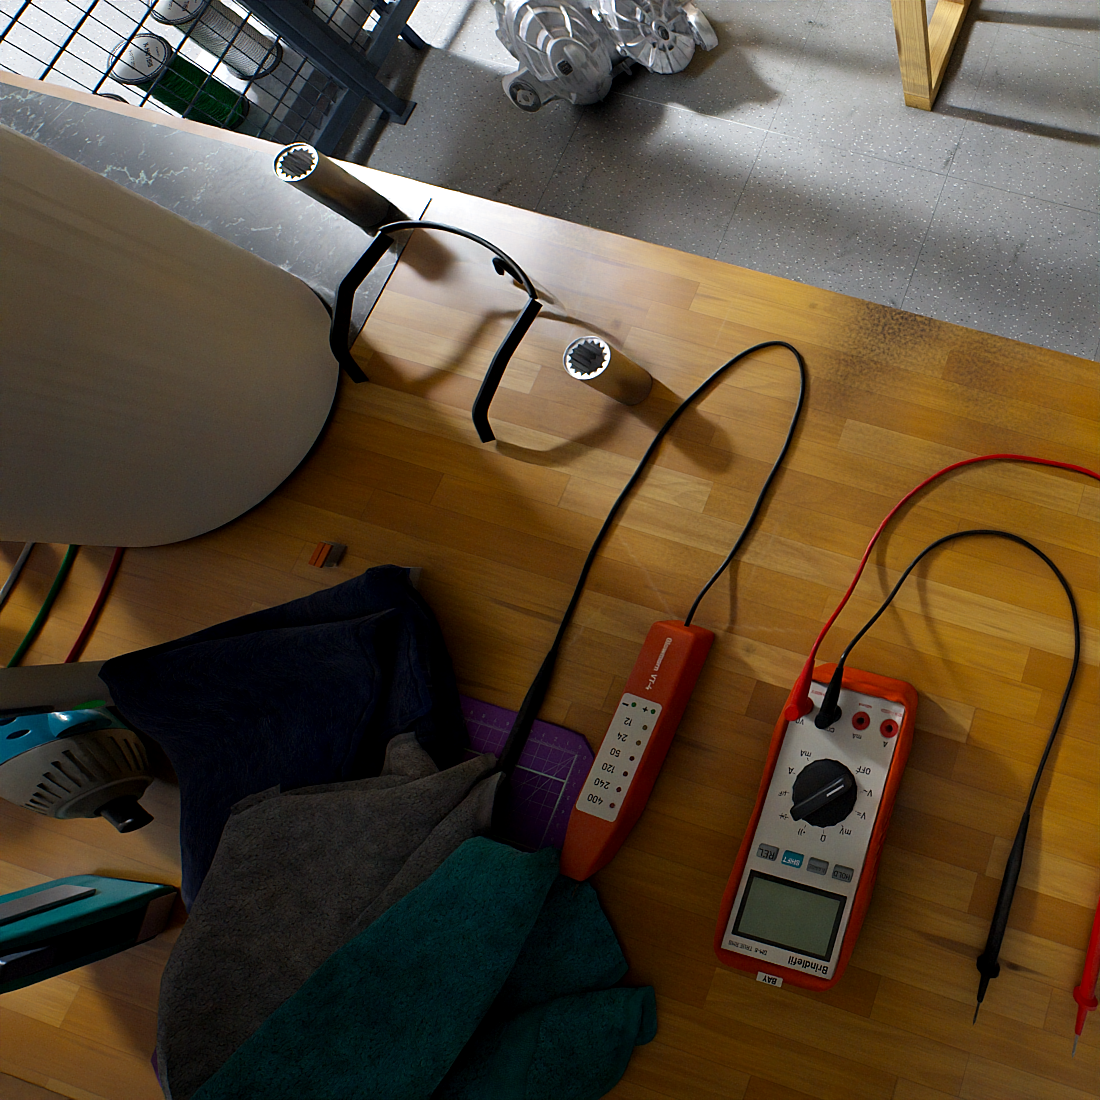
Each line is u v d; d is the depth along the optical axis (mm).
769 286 395
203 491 335
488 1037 282
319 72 1339
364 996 258
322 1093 244
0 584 359
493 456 373
